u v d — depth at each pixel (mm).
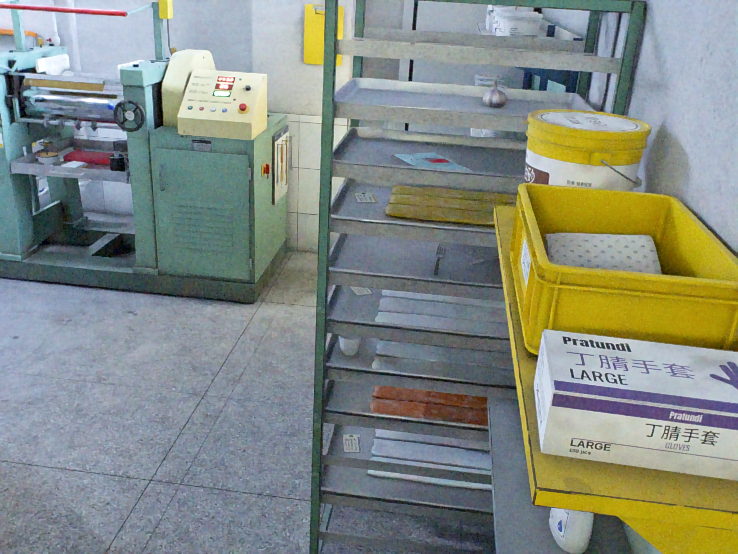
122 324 3616
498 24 2134
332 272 1720
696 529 710
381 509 1977
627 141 1132
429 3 3188
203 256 3835
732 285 765
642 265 1005
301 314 3831
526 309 896
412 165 1738
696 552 720
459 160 1813
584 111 1294
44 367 3197
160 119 3785
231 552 2245
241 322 3706
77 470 2565
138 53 4715
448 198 1939
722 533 708
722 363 704
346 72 4221
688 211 1013
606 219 1107
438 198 1920
